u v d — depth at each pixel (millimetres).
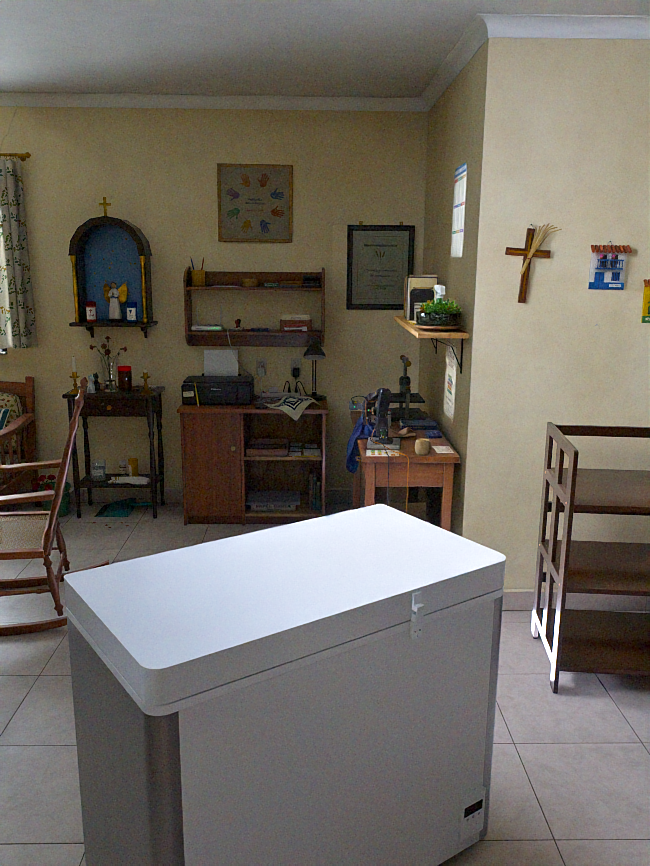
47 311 4817
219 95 4480
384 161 4646
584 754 2565
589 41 3039
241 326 4862
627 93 3087
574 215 3194
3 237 4675
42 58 3685
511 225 3198
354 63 3728
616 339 3319
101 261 4743
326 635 1660
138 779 1551
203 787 1547
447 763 1991
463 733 2006
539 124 3108
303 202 4693
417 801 1951
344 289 4820
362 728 1782
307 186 4671
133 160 4618
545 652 3225
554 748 2595
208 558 1960
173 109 4555
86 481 4844
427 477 3533
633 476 3095
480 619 1954
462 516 3518
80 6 2906
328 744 1728
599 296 3274
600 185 3168
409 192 4691
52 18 3057
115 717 1630
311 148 4621
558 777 2450
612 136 3124
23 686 2940
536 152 3133
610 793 2380
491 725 2070
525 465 3444
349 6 2878
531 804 2329
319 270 4790
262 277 4780
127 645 1521
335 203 4698
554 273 3248
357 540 2093
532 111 3096
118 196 4664
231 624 1611
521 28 3014
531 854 2134
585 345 3322
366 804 1841
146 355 4893
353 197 4691
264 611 1671
